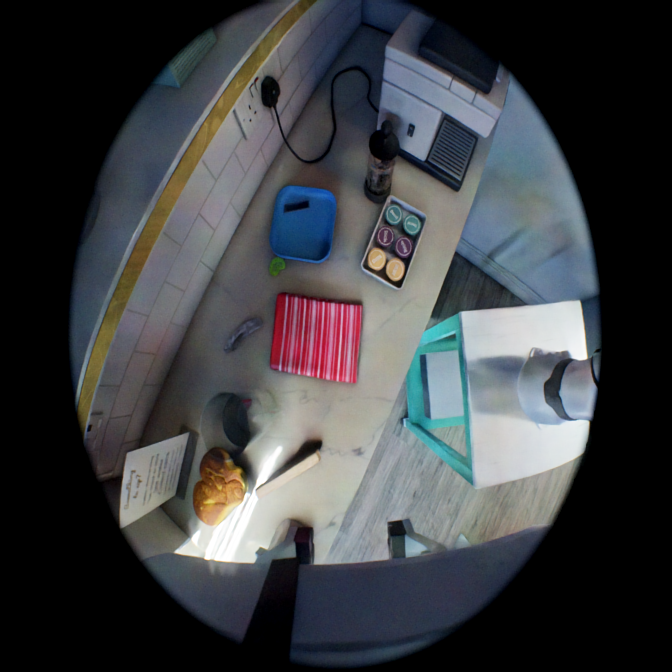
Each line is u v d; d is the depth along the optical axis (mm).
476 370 616
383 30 764
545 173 810
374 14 724
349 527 1387
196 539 578
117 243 204
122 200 210
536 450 579
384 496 1399
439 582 77
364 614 69
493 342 622
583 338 605
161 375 615
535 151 774
